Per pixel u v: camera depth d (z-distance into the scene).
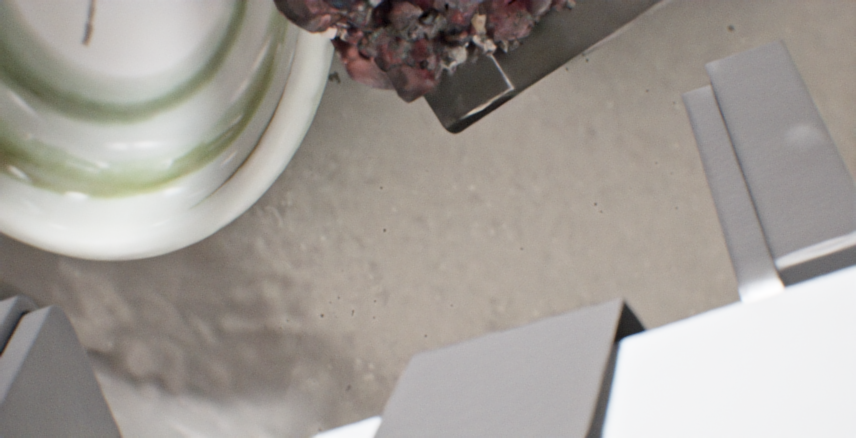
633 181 0.320
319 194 0.347
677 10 0.309
